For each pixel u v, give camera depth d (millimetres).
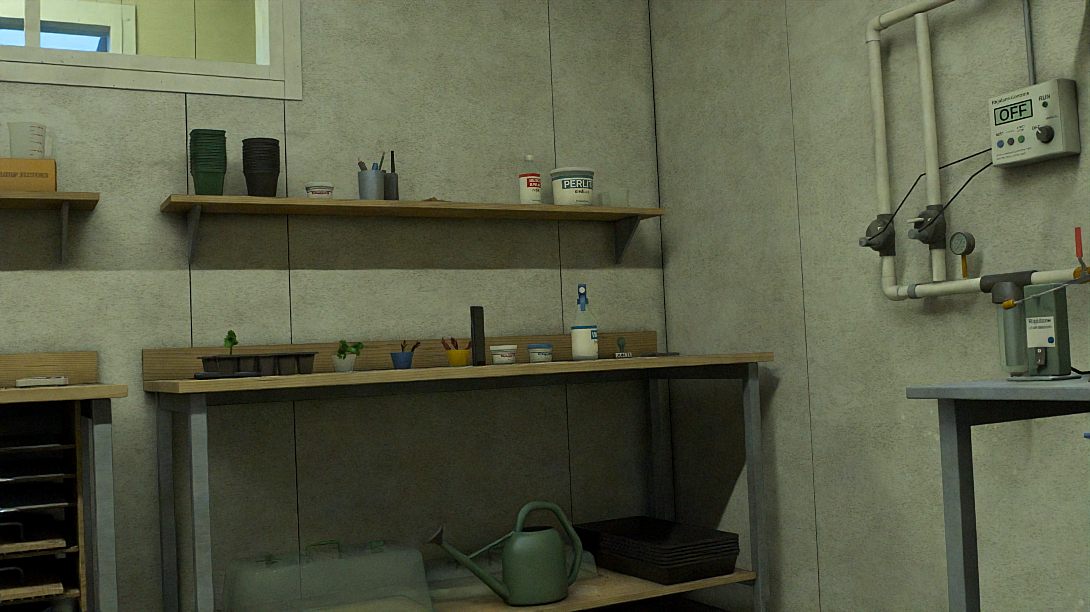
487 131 3543
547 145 3648
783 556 3278
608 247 3736
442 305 3425
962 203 2652
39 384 2503
